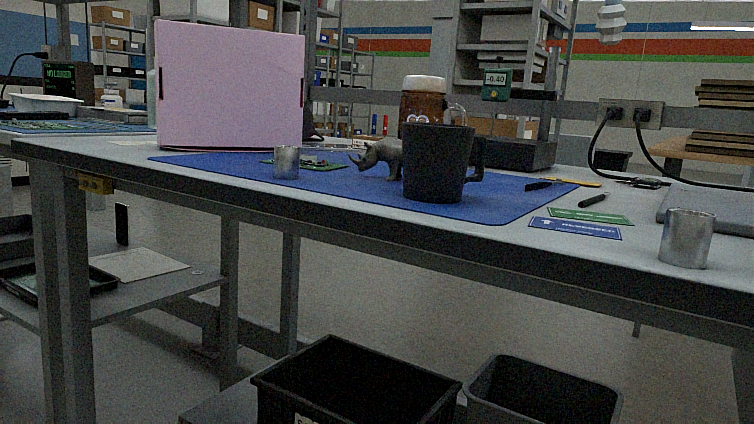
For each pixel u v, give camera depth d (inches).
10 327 82.25
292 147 27.04
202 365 75.05
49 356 45.19
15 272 57.45
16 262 61.54
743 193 29.27
